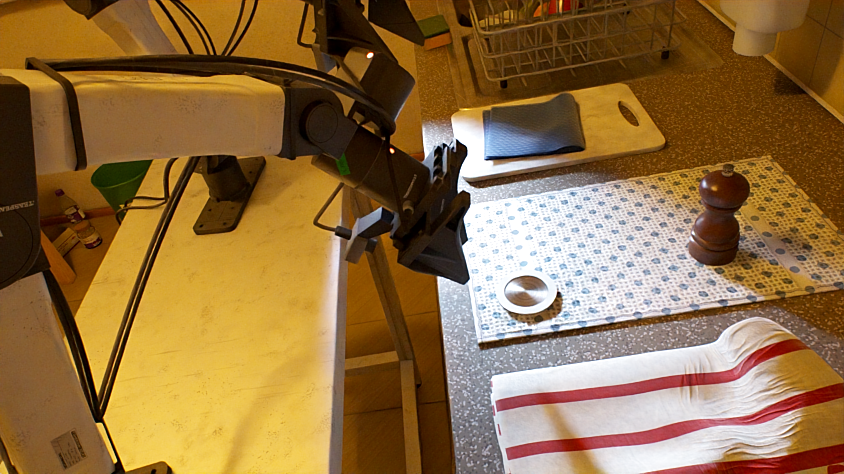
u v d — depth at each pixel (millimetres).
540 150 877
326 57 702
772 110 880
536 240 750
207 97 428
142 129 402
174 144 422
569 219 770
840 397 494
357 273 2096
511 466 525
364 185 569
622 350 609
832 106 850
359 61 547
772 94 911
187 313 808
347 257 638
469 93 1075
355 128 524
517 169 863
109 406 708
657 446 516
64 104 357
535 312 658
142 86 398
